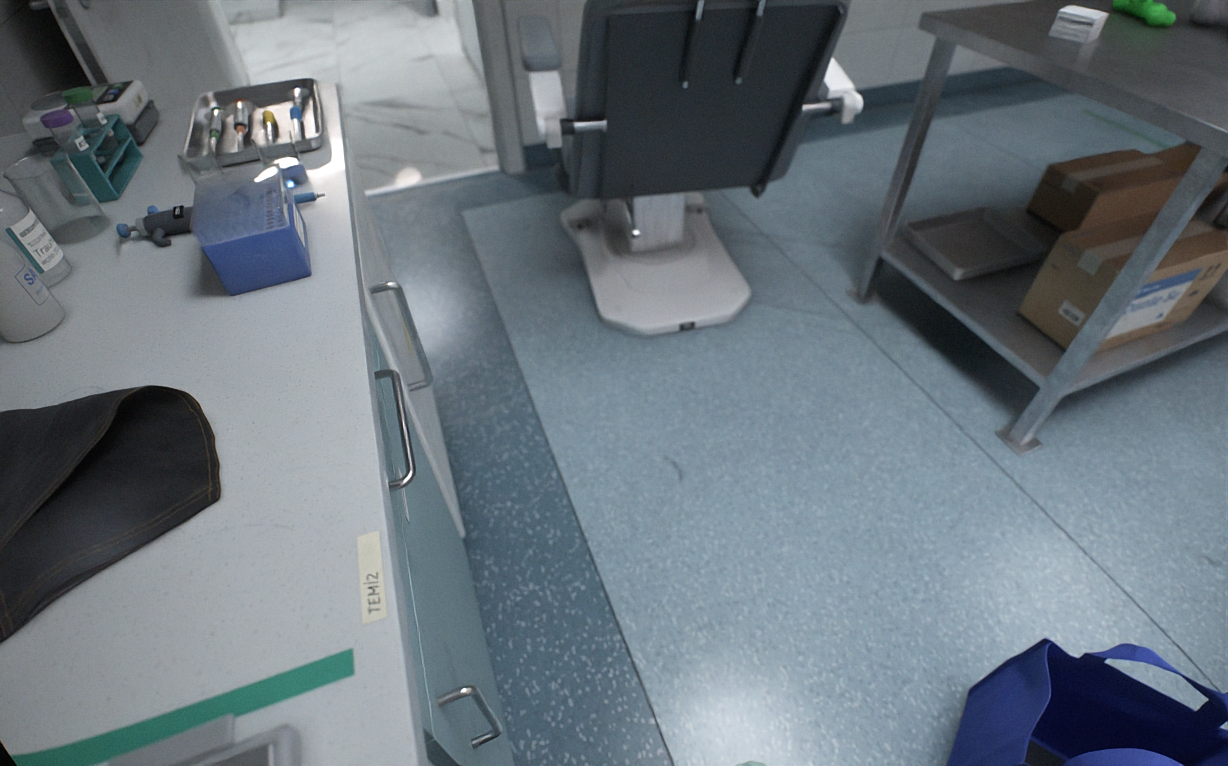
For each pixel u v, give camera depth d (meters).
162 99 1.460
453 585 0.915
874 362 1.839
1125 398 1.725
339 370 0.573
